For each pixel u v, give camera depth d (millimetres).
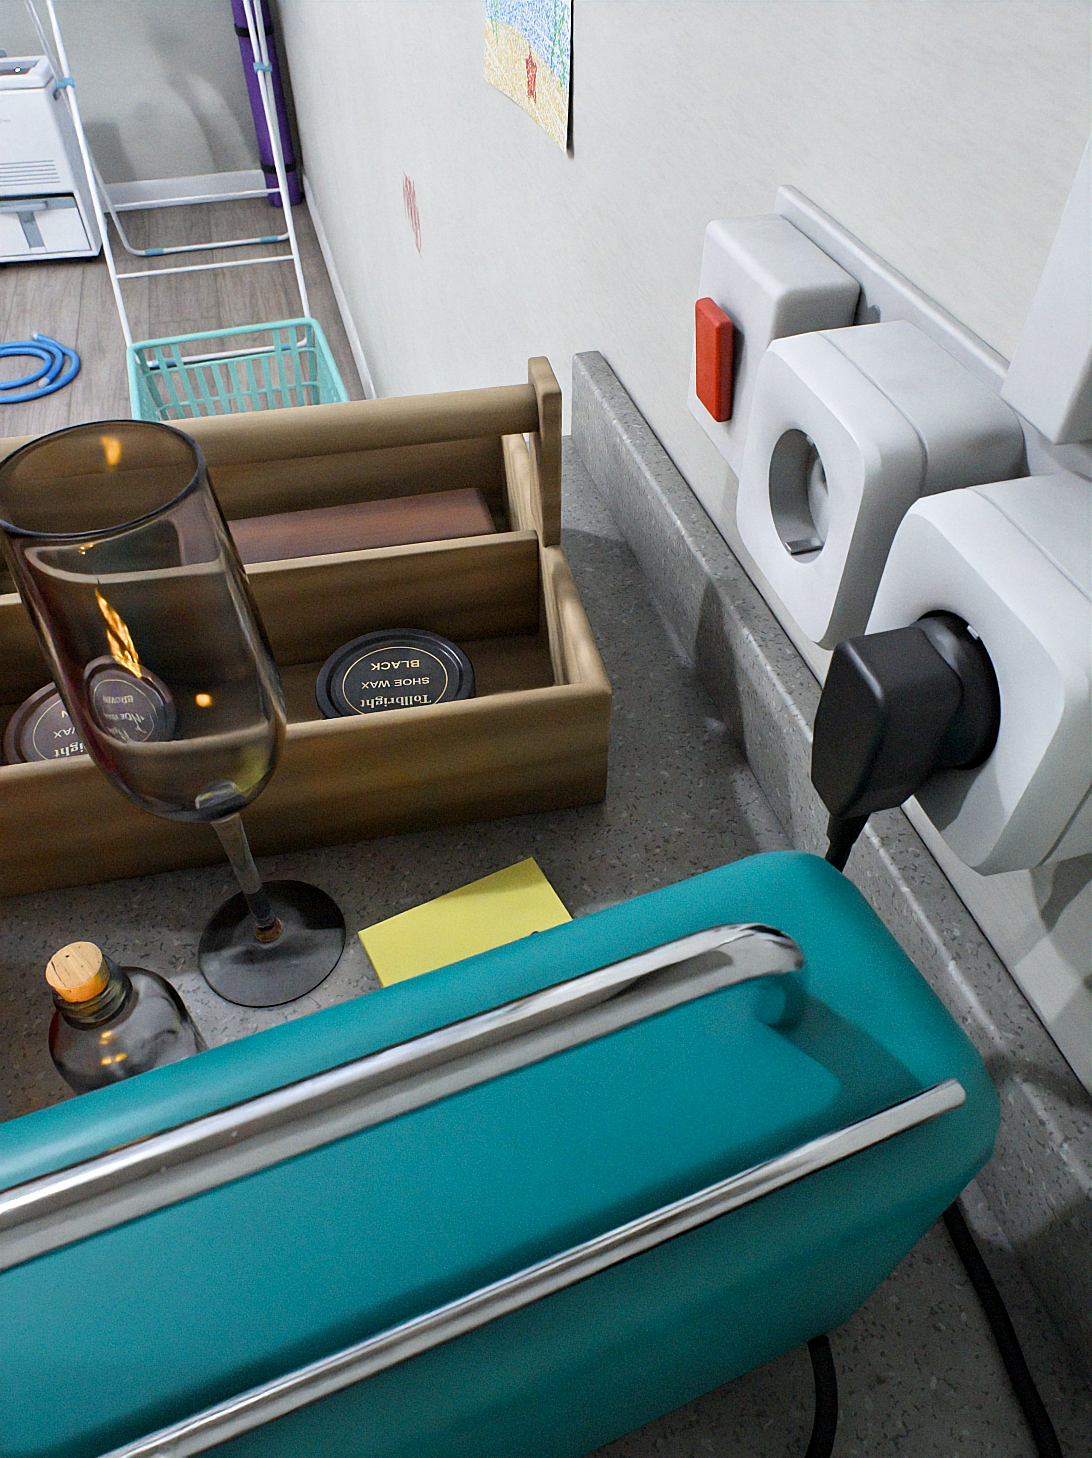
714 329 343
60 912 412
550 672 496
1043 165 246
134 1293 174
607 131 534
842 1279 225
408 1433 170
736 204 408
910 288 302
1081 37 227
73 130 2935
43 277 3008
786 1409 294
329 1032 210
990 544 226
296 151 3398
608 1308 178
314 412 408
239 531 516
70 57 3050
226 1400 159
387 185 1430
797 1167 182
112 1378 165
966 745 234
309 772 398
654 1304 181
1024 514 233
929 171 288
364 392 2528
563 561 455
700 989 179
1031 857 241
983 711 229
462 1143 192
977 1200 334
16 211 2900
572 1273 171
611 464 578
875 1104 198
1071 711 204
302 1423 164
